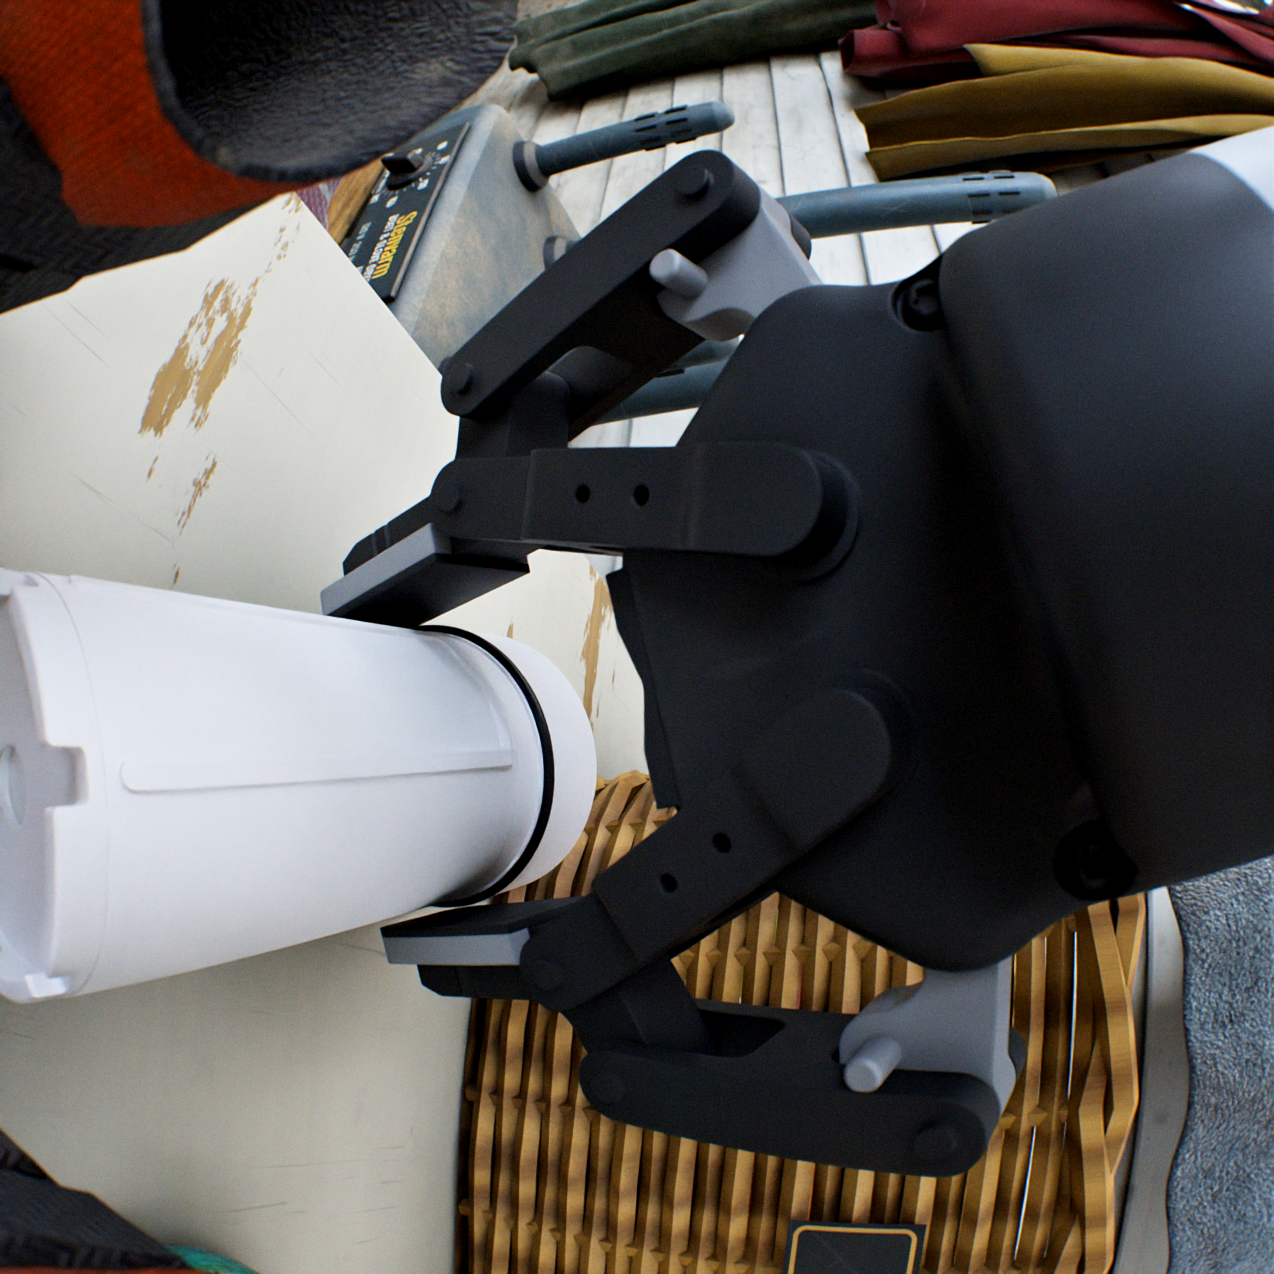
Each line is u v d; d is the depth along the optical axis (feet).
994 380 0.180
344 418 0.591
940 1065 0.275
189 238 0.177
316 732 0.316
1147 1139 1.094
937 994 0.279
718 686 0.317
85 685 0.218
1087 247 0.170
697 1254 0.500
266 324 0.505
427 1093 0.600
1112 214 0.170
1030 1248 0.400
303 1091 0.469
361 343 0.611
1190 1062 0.855
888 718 0.254
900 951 0.274
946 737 0.264
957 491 0.262
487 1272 0.553
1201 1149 0.782
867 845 0.279
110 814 0.214
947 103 2.198
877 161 2.309
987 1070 0.264
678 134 1.691
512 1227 0.570
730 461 0.283
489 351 0.393
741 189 0.315
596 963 0.346
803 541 0.268
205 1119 0.382
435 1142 0.595
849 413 0.286
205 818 0.252
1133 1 1.882
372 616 0.485
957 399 0.259
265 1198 0.405
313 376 0.556
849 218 1.709
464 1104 0.641
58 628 0.220
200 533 0.452
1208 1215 0.714
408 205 1.527
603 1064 0.343
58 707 0.204
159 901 0.234
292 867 0.296
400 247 1.449
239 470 0.485
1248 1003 0.862
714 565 0.319
